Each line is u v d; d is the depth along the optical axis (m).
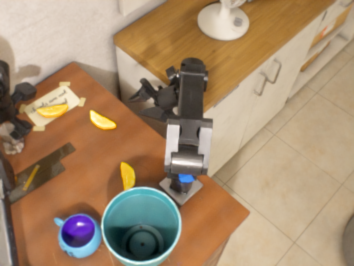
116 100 1.316
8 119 1.067
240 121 1.805
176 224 0.949
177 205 1.118
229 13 1.484
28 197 1.120
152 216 1.047
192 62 1.036
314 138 2.336
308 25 1.666
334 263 1.938
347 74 2.619
